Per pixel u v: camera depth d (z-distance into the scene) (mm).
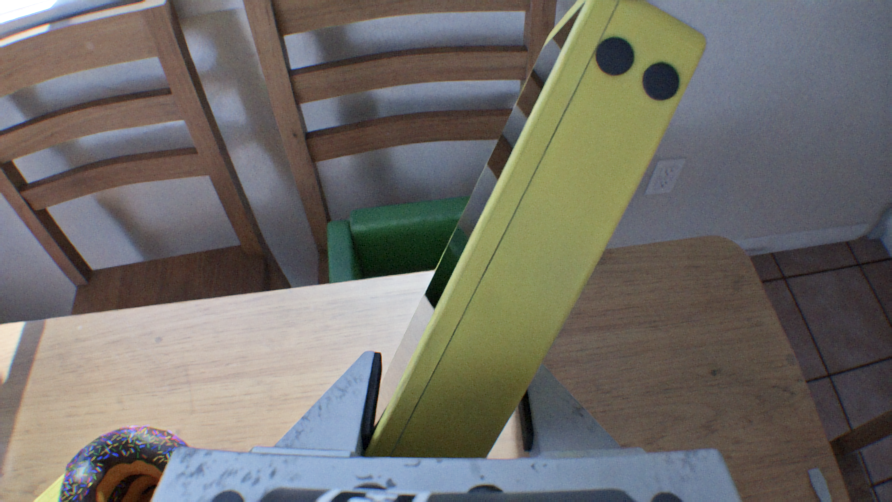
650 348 550
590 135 110
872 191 1324
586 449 121
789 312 1397
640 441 496
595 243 115
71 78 722
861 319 1375
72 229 1006
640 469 90
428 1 673
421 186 1073
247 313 580
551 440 124
